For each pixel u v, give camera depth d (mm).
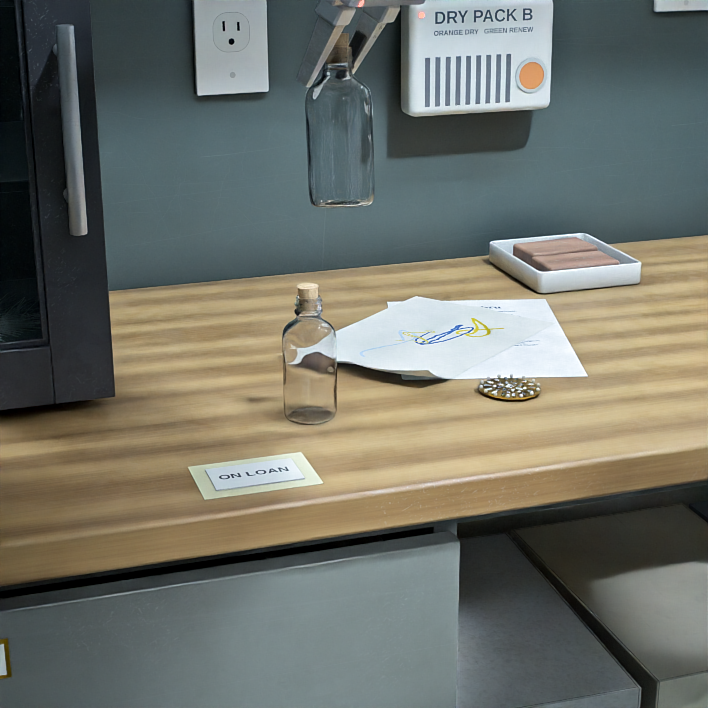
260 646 945
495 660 1231
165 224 1359
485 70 1366
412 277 1395
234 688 949
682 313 1278
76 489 927
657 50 1462
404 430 1020
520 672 1212
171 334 1232
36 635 892
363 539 1048
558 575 1377
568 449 985
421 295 1337
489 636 1269
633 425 1026
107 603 901
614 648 1267
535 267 1377
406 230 1439
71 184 946
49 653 899
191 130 1339
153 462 969
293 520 910
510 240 1444
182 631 924
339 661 968
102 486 932
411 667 988
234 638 937
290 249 1407
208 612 925
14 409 1065
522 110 1437
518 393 1080
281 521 907
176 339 1219
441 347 1190
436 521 945
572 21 1423
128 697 927
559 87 1441
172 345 1204
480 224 1462
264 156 1369
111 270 1357
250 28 1318
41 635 893
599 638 1295
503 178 1454
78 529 871
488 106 1379
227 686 947
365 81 1376
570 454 976
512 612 1310
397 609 970
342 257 1426
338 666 969
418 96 1353
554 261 1365
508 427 1024
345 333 1229
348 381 1117
